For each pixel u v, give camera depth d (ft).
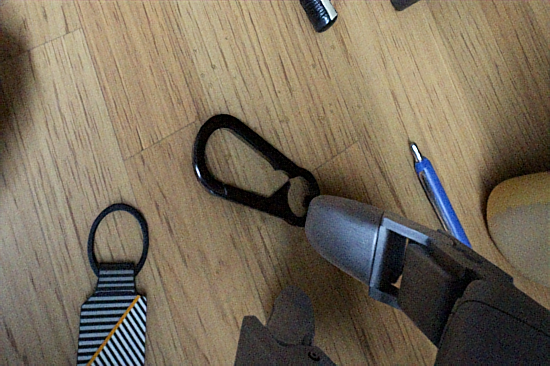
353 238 0.652
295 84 0.950
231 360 0.792
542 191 0.850
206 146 0.866
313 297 0.857
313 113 0.946
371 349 0.866
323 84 0.968
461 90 1.069
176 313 0.784
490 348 0.391
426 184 0.951
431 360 0.895
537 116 1.116
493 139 1.062
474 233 0.989
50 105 0.804
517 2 1.186
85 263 0.762
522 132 1.091
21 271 0.734
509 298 0.463
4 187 0.754
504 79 1.114
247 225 0.854
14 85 0.795
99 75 0.840
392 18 1.060
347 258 0.654
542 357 0.386
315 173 0.916
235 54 0.927
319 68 0.975
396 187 0.961
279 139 0.911
